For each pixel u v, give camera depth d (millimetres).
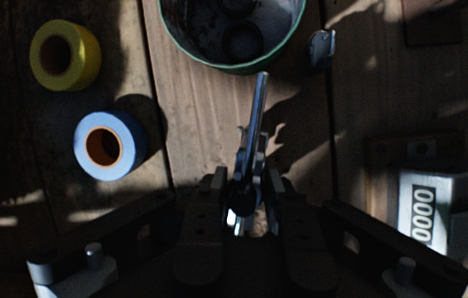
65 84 211
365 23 196
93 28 223
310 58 184
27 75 239
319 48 167
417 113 204
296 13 159
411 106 204
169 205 106
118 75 229
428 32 185
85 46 204
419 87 200
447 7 159
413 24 186
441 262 70
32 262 64
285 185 140
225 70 181
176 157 238
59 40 218
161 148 238
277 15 200
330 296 53
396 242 81
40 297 67
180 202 115
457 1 146
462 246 156
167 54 220
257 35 193
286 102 216
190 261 59
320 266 59
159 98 229
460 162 168
